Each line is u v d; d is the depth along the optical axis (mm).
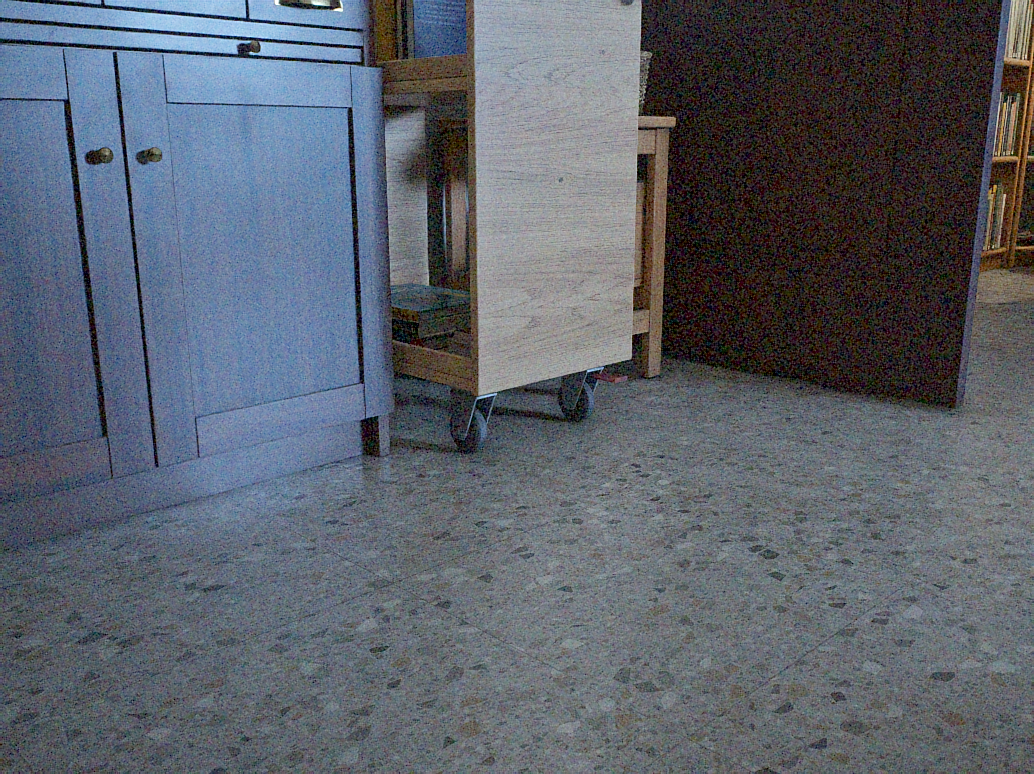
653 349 1969
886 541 1177
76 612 1003
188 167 1186
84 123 1084
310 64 1268
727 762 759
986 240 3535
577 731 800
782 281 1929
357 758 765
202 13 1175
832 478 1397
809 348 1912
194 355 1236
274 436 1331
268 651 926
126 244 1142
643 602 1023
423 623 979
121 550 1155
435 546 1165
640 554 1141
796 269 1913
